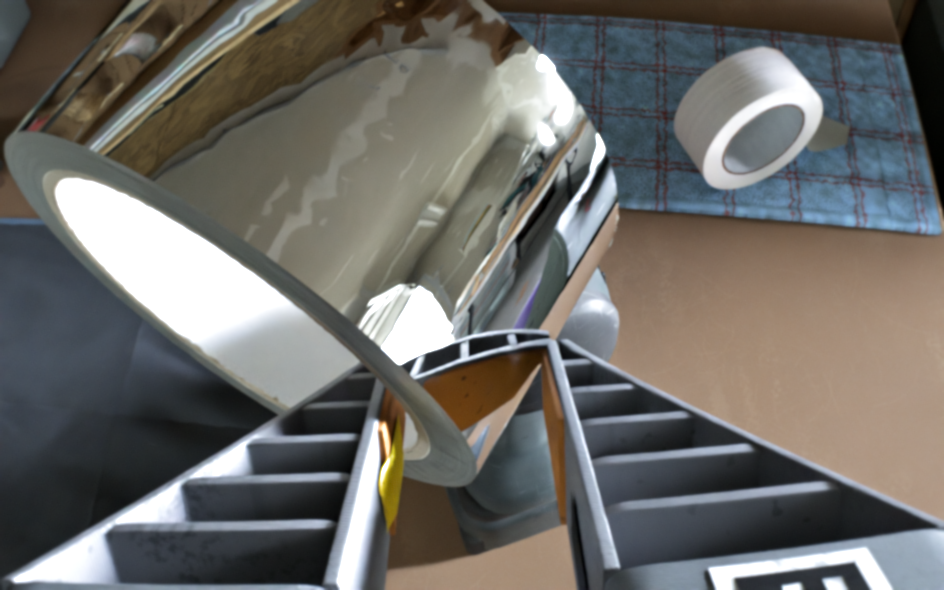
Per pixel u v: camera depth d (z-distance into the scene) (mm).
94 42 153
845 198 579
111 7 735
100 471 519
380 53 138
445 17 143
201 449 523
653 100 631
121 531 110
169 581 112
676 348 538
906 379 516
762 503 109
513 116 147
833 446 499
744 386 522
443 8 144
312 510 124
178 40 138
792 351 531
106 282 208
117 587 96
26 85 695
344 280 130
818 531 110
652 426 134
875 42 652
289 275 128
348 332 135
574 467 125
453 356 142
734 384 524
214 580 112
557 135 153
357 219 132
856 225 571
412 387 141
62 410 541
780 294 552
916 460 489
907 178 585
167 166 127
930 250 560
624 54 655
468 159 142
